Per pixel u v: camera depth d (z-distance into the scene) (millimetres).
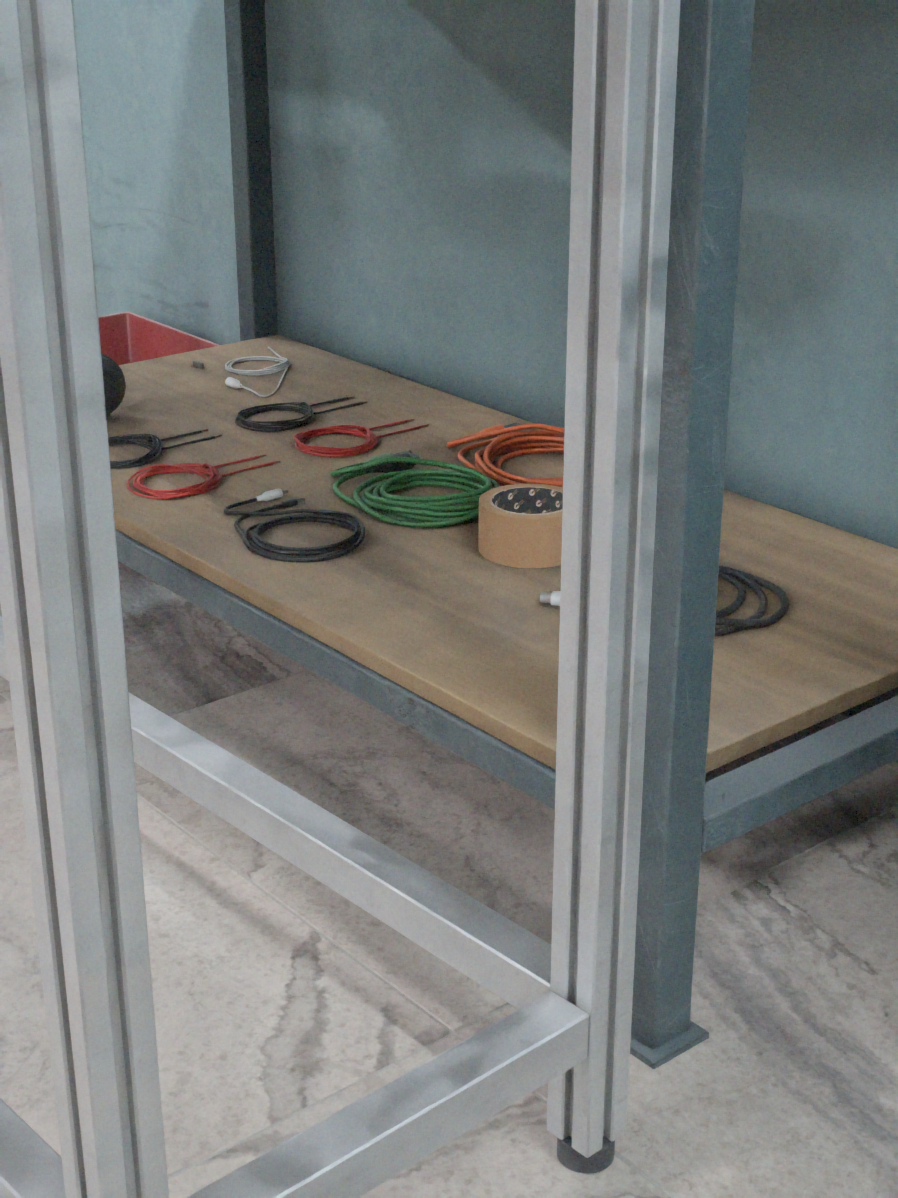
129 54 2617
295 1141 1032
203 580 1685
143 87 2609
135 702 1561
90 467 762
